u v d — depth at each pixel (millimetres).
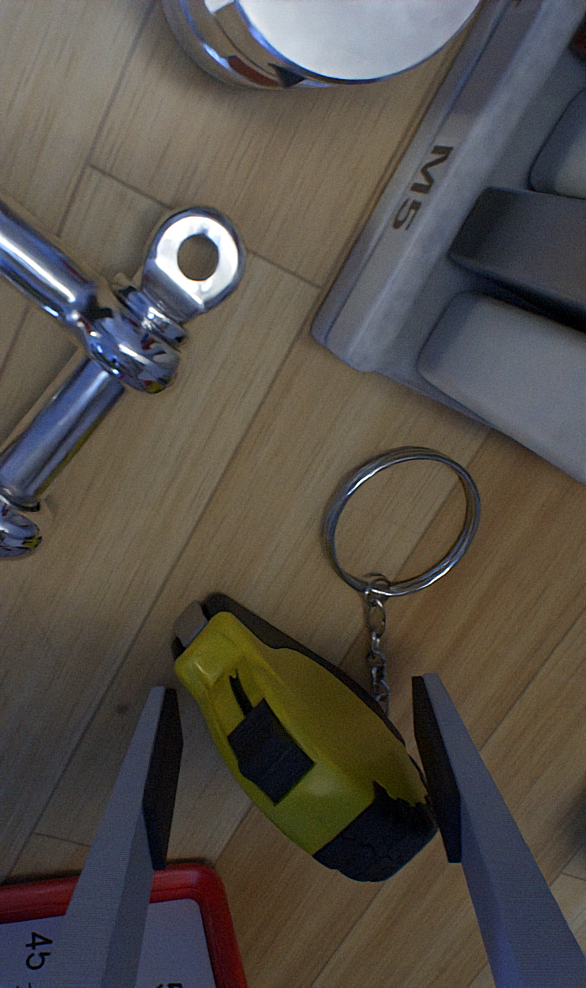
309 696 146
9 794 172
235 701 143
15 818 175
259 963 206
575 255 102
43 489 131
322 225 135
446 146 118
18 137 123
